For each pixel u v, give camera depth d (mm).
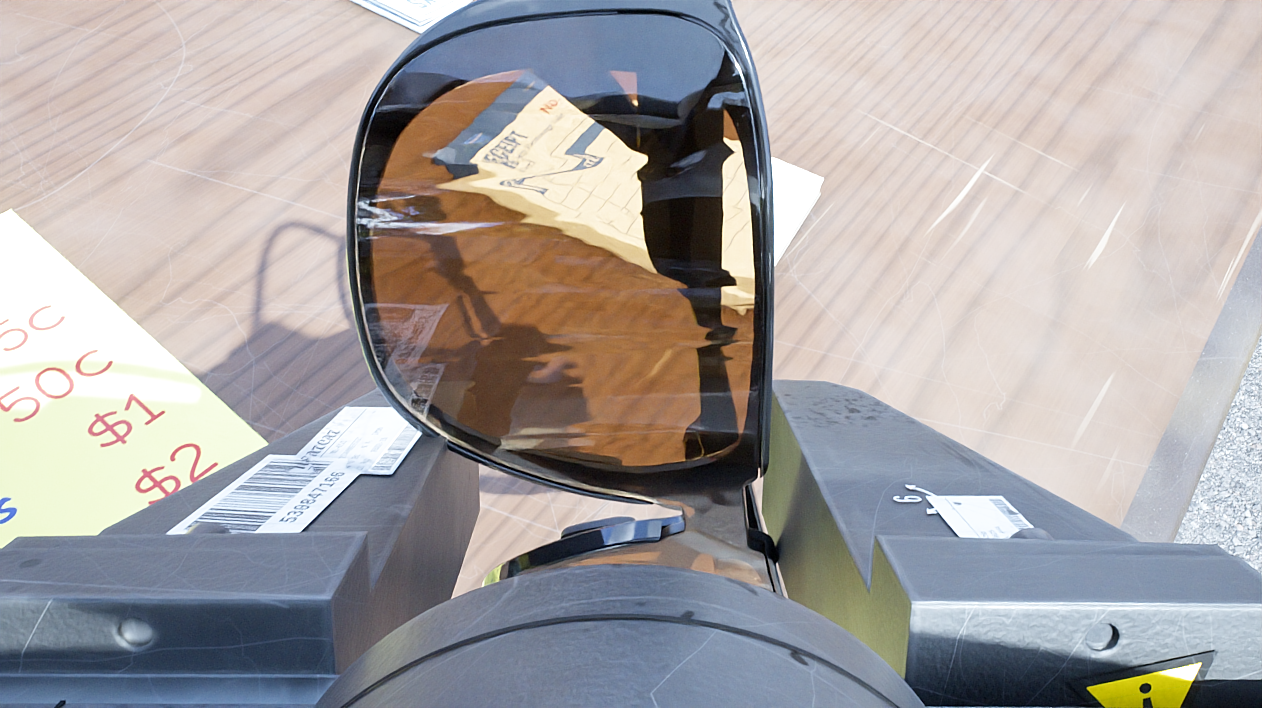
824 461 131
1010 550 94
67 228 430
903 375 415
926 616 84
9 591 84
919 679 86
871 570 102
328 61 516
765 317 125
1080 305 448
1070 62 567
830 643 68
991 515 116
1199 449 404
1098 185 501
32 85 486
